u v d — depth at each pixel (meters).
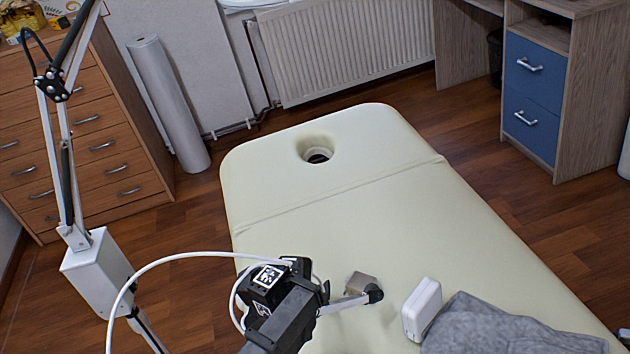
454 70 2.766
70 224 0.852
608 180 1.925
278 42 2.617
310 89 2.824
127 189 2.377
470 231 0.996
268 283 0.582
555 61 1.707
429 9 2.752
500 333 0.782
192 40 2.499
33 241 2.488
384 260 0.984
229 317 1.790
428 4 2.733
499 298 0.852
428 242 0.997
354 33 2.701
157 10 2.371
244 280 0.620
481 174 2.127
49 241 2.434
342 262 1.005
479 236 0.979
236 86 2.708
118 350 1.781
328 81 2.835
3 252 2.283
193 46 2.518
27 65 1.934
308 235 1.096
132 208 2.458
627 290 1.519
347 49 2.744
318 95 2.860
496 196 1.994
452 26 2.603
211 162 2.728
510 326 0.782
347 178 1.238
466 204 1.064
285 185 1.274
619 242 1.672
